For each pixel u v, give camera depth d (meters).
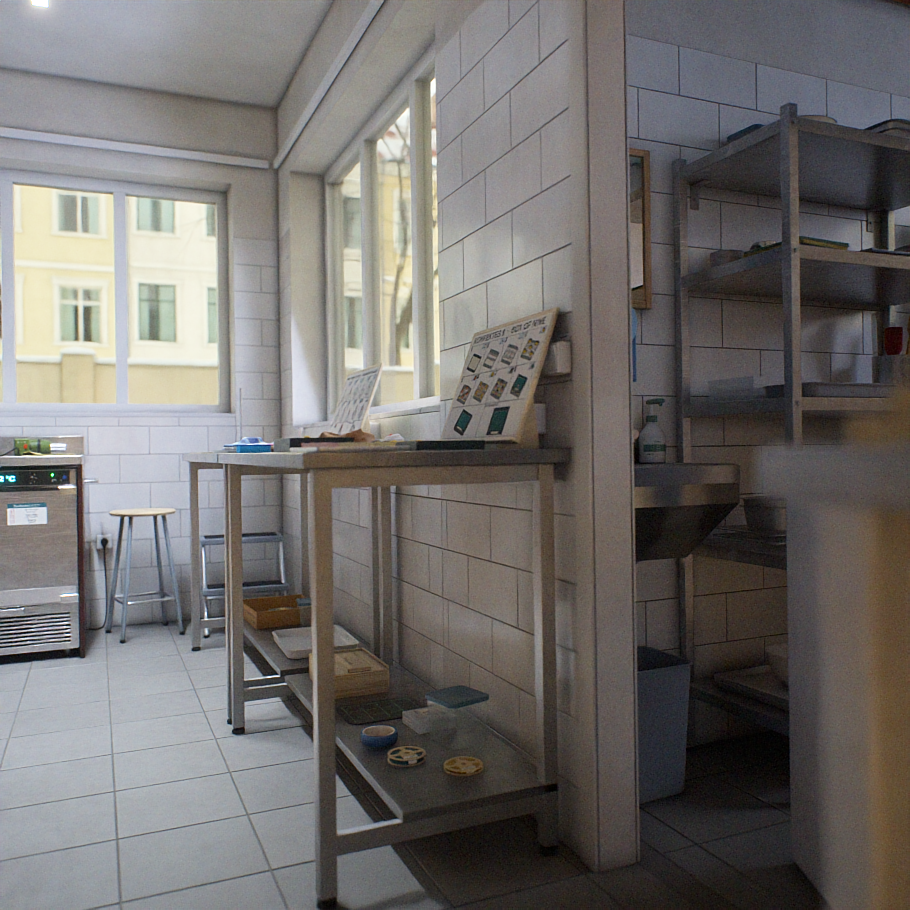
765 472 0.489
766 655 2.590
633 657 1.788
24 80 4.174
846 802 0.471
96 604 4.290
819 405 2.080
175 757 2.448
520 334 1.956
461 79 2.342
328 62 3.653
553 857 1.816
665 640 2.434
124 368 4.527
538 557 1.828
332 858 1.626
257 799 2.143
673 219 2.455
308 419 4.440
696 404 2.485
